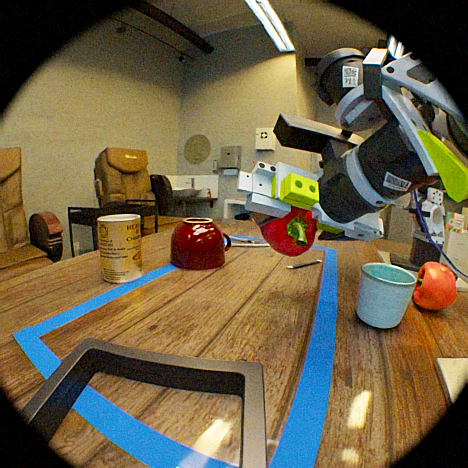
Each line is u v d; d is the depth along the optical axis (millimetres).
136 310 307
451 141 123
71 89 1715
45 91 1433
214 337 263
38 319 239
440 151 99
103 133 2346
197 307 330
